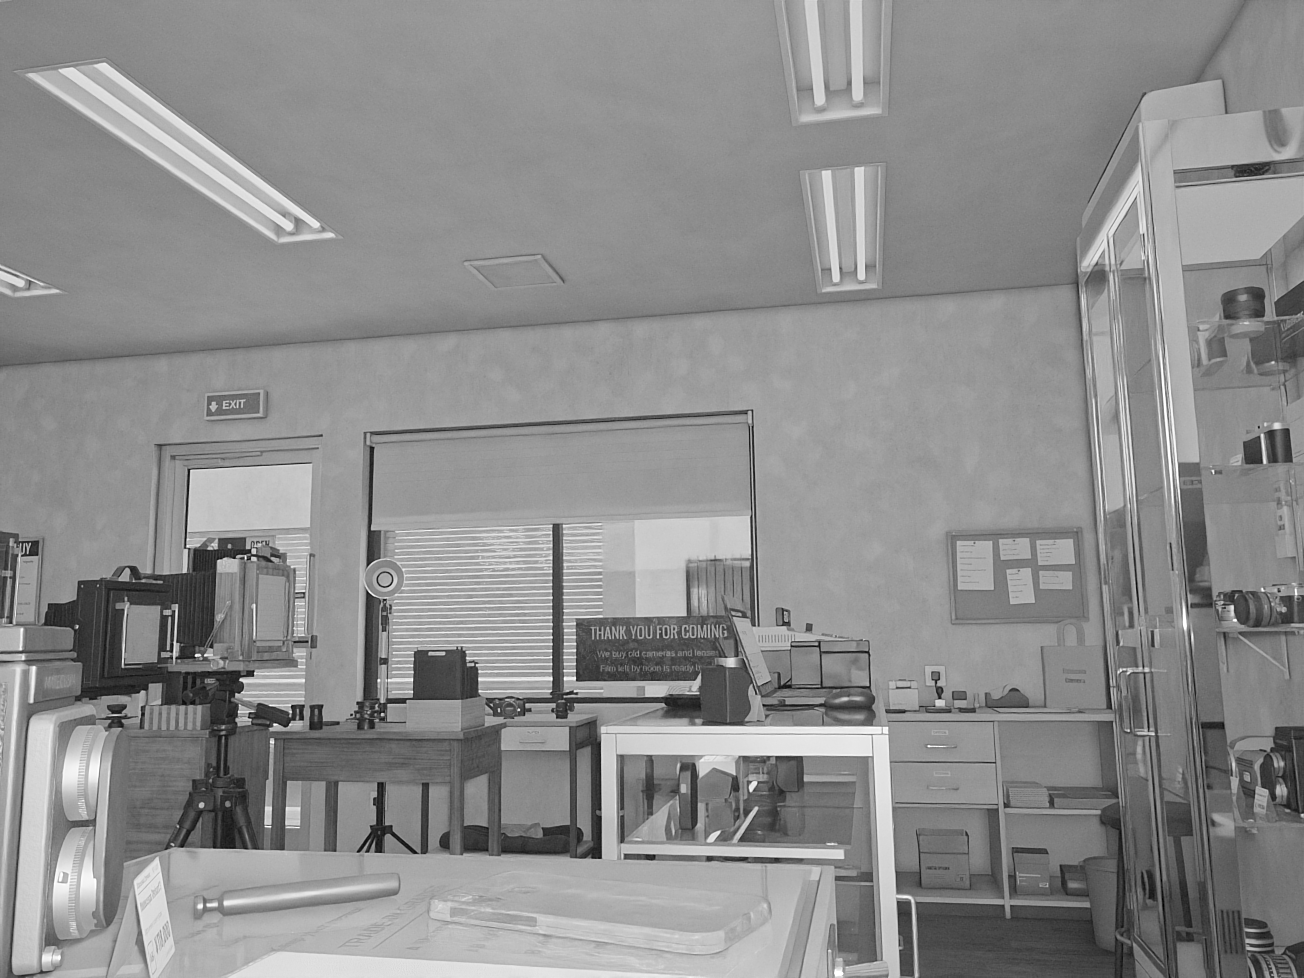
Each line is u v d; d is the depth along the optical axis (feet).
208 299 15.346
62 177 11.290
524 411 16.684
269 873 2.083
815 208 13.191
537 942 1.578
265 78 9.376
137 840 10.496
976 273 14.732
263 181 11.439
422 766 10.023
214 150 10.922
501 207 12.244
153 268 14.052
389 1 8.277
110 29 8.596
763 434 15.857
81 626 6.959
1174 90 9.065
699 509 16.076
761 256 13.948
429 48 8.941
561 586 16.503
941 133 10.597
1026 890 13.205
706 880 1.966
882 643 15.075
